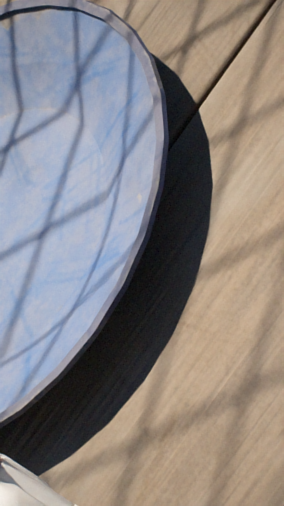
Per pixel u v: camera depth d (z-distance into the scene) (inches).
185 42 25.12
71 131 25.86
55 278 24.59
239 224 22.65
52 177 25.68
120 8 26.58
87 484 22.45
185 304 22.68
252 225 22.48
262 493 20.36
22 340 24.48
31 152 26.32
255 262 22.14
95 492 22.29
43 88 26.56
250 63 23.92
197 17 25.18
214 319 22.19
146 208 22.65
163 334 22.72
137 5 26.32
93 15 25.53
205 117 24.07
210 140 23.78
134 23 26.17
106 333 23.50
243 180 22.97
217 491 20.86
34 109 26.76
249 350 21.53
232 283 22.26
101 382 23.13
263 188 22.64
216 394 21.58
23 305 24.81
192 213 23.38
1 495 4.93
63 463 22.94
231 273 22.35
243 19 24.45
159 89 23.53
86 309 23.06
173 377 22.24
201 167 23.66
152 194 22.68
